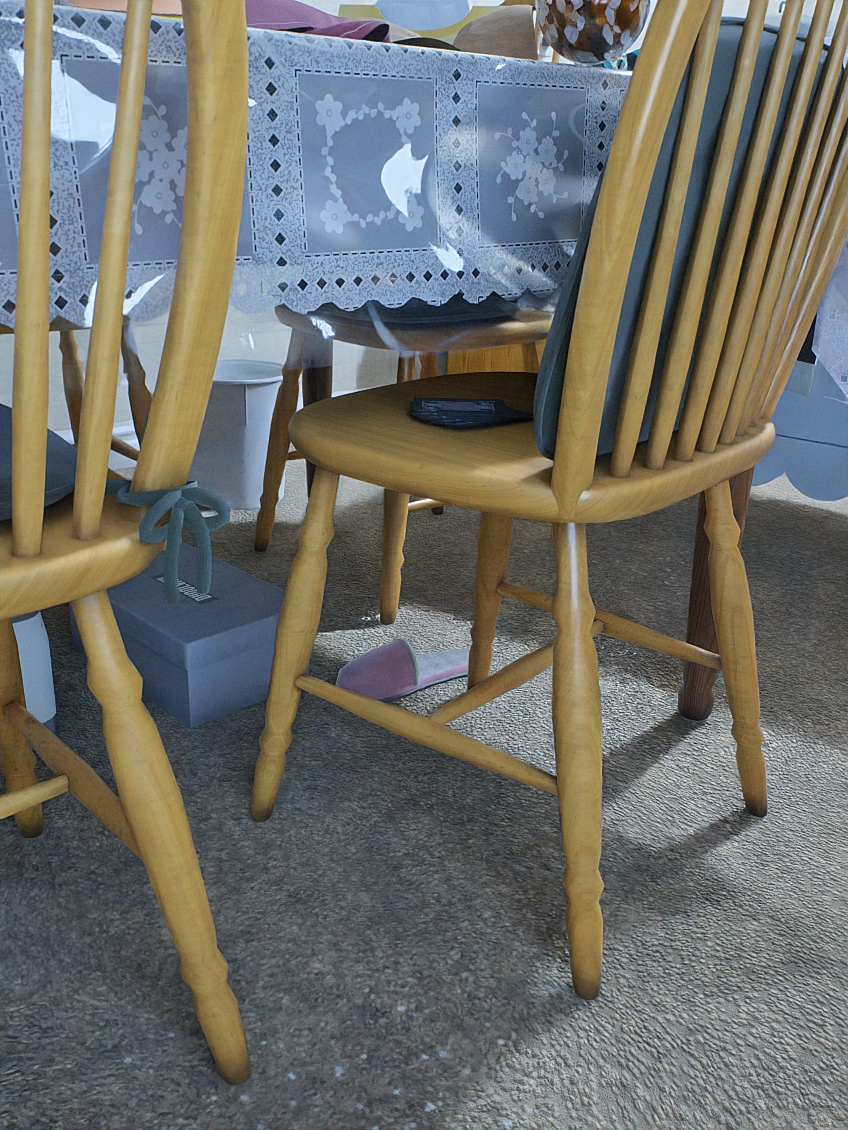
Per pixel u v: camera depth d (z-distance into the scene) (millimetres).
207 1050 861
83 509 656
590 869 907
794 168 864
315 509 1024
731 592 1103
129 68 558
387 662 1428
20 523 623
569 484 799
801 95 800
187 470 705
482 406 1040
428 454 888
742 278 863
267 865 1087
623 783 1255
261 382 2072
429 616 1694
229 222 638
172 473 697
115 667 727
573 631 876
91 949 965
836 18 3477
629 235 697
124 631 1400
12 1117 795
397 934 997
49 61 525
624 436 823
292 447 2643
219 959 807
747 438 980
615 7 882
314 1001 915
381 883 1066
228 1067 822
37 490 617
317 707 1402
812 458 1809
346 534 2048
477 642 1398
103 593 720
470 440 937
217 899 1035
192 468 2163
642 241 750
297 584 1048
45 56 522
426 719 1001
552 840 1144
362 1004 913
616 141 669
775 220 840
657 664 1559
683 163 717
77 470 648
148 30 556
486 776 1259
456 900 1046
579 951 919
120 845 1110
